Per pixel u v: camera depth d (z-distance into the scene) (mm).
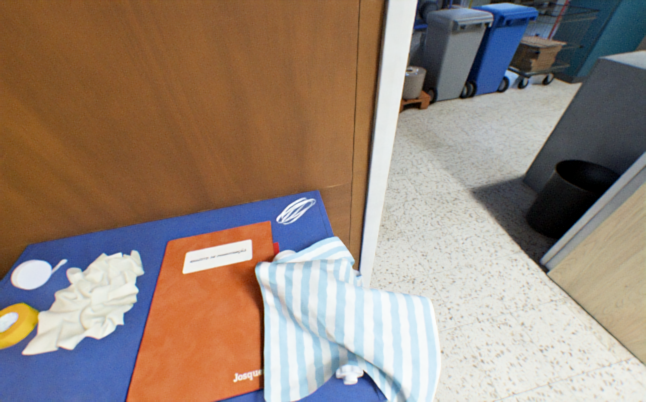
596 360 1161
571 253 1308
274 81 462
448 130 2674
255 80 455
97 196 540
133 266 505
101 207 560
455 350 1223
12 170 468
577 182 1603
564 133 1682
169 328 413
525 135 2520
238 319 417
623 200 1100
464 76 3003
